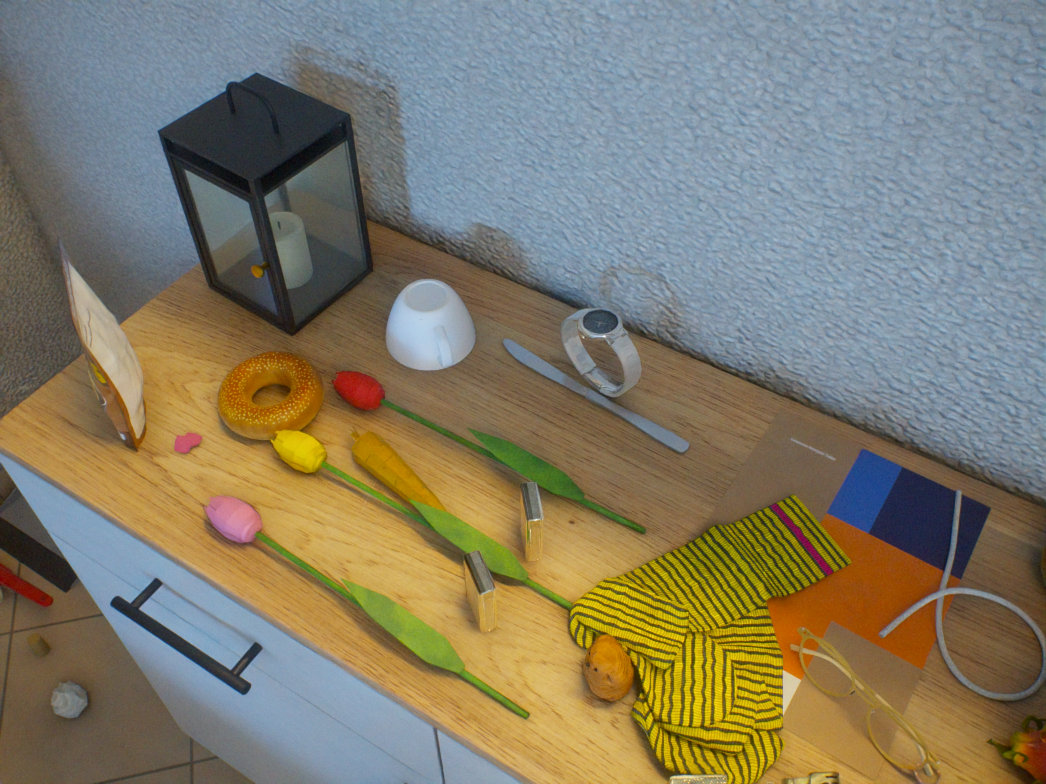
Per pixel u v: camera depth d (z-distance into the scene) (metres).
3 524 1.850
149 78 1.230
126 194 1.462
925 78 0.703
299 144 0.908
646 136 0.871
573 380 0.984
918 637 0.802
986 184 0.731
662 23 0.788
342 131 0.953
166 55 1.178
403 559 0.849
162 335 1.026
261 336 1.026
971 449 0.907
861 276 0.846
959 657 0.792
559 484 0.883
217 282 1.055
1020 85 0.671
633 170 0.905
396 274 1.092
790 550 0.852
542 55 0.875
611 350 1.017
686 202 0.896
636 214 0.939
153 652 1.195
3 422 0.947
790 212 0.842
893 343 0.875
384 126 1.051
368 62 1.000
